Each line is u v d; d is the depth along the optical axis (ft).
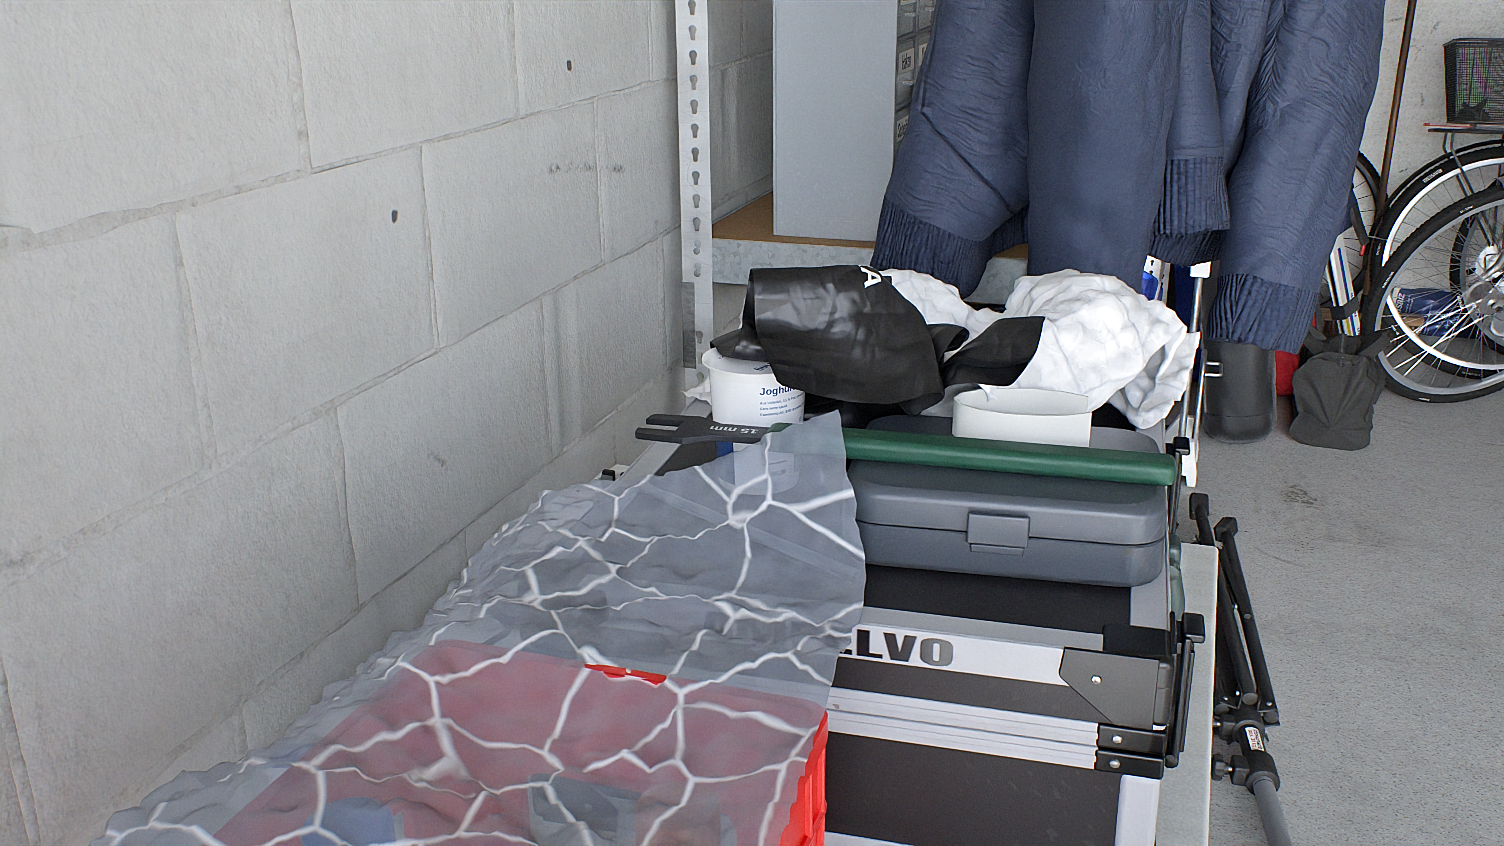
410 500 3.472
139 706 2.627
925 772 2.281
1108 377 2.761
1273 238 4.121
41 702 2.398
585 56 4.153
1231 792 7.202
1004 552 2.339
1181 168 3.947
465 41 3.494
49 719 2.419
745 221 5.129
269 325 2.876
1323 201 4.128
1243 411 11.703
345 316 3.128
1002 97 3.904
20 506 2.312
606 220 4.414
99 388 2.447
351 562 3.251
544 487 4.190
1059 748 2.194
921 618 2.231
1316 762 7.457
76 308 2.378
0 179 2.219
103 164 2.408
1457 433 12.248
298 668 3.098
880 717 2.265
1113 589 2.332
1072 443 2.519
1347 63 4.024
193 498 2.710
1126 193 3.684
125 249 2.469
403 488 3.435
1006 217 4.136
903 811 2.318
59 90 2.303
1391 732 7.731
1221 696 7.554
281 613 3.015
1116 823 2.217
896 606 2.279
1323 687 8.187
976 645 2.171
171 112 2.549
